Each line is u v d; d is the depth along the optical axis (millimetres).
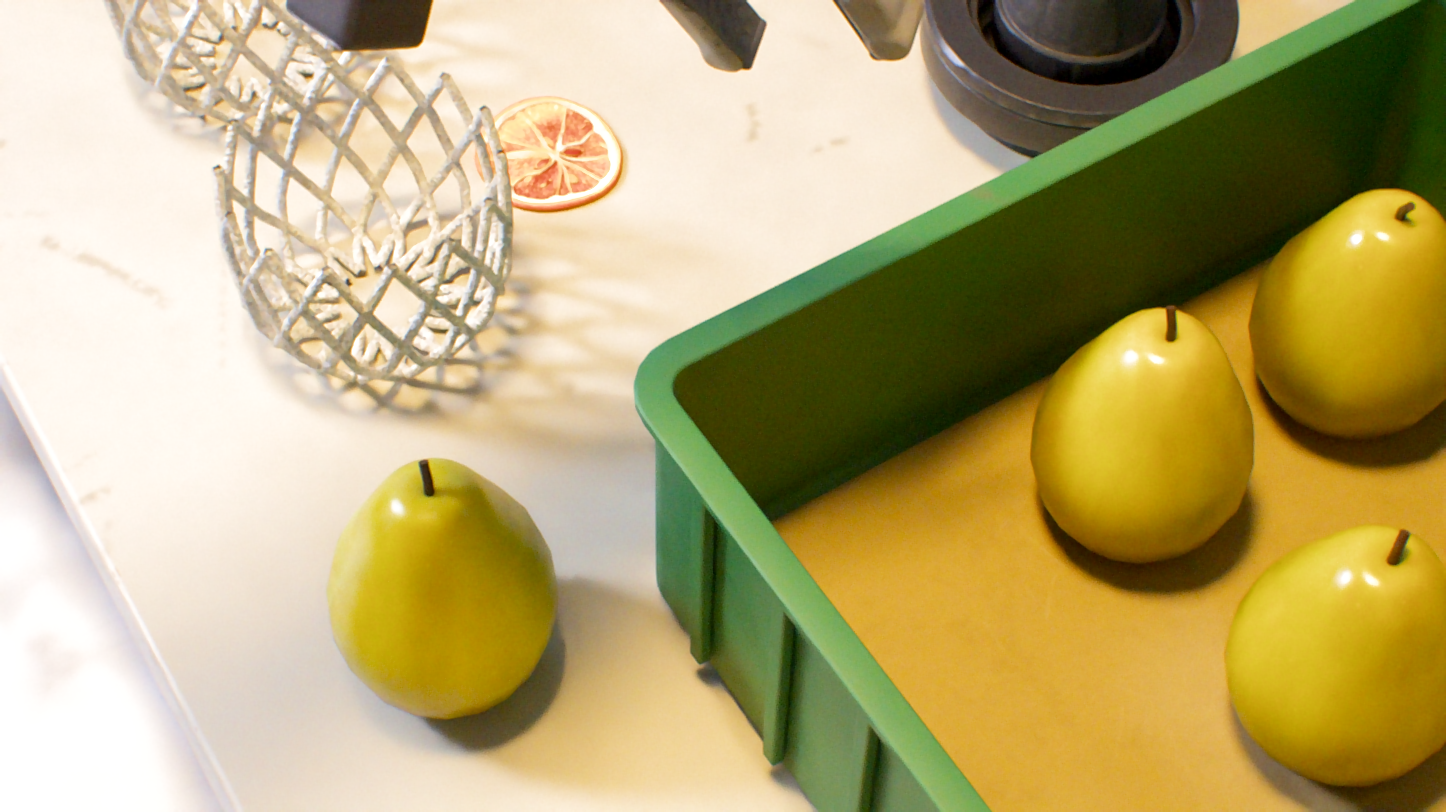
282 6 930
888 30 648
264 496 812
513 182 888
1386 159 866
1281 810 746
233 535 803
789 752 743
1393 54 820
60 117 904
